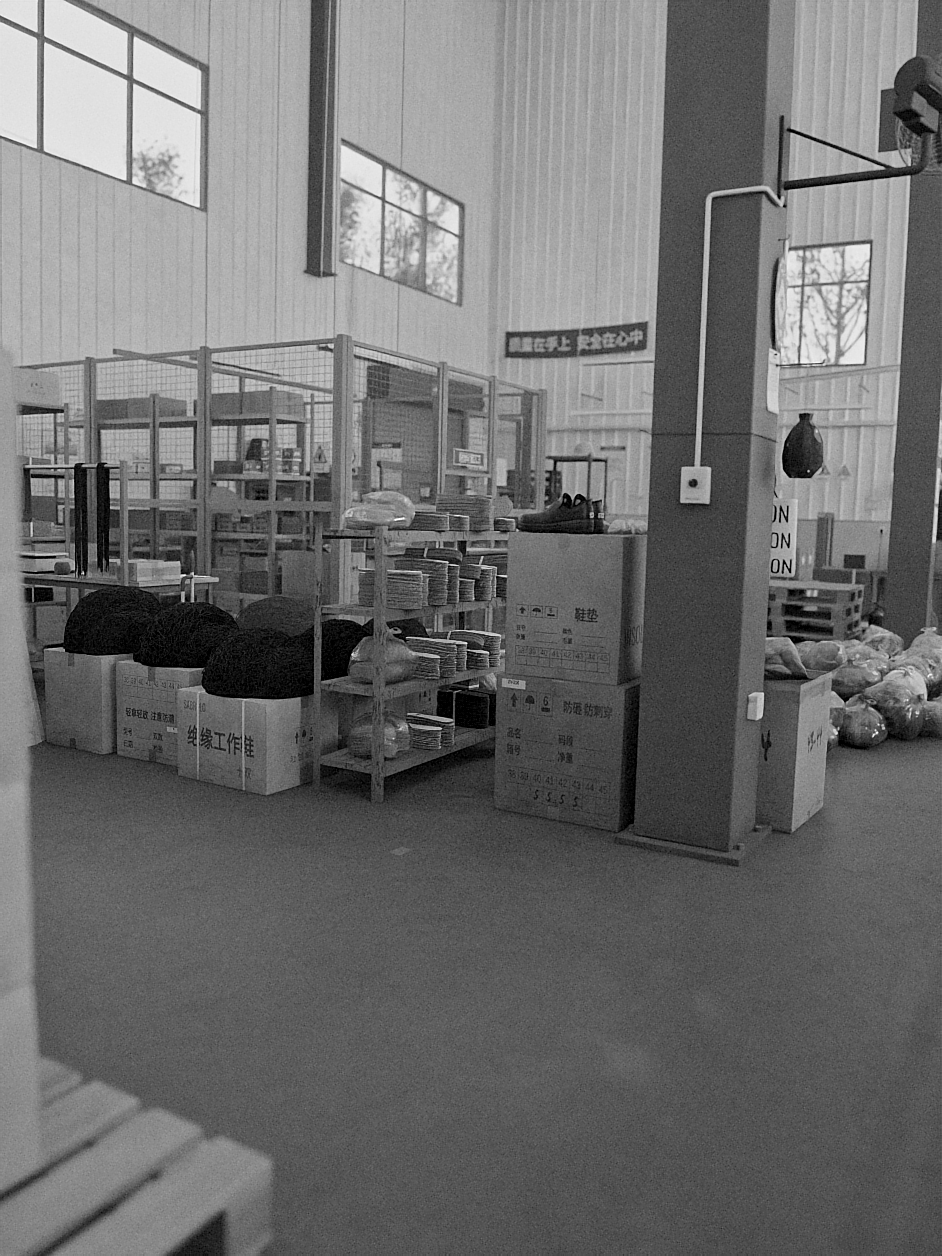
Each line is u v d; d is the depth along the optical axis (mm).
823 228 12929
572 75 14477
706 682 3434
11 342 8536
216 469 7297
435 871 3266
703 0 3250
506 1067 2104
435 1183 1724
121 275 9482
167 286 9981
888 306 12635
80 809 3814
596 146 14386
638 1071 2099
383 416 13229
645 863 3391
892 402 12707
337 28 11899
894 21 12306
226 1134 1843
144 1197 1452
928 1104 1988
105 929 2734
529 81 14819
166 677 4474
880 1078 2084
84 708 4704
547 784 3858
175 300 10087
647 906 3012
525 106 14884
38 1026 2205
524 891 3111
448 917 2893
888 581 8779
